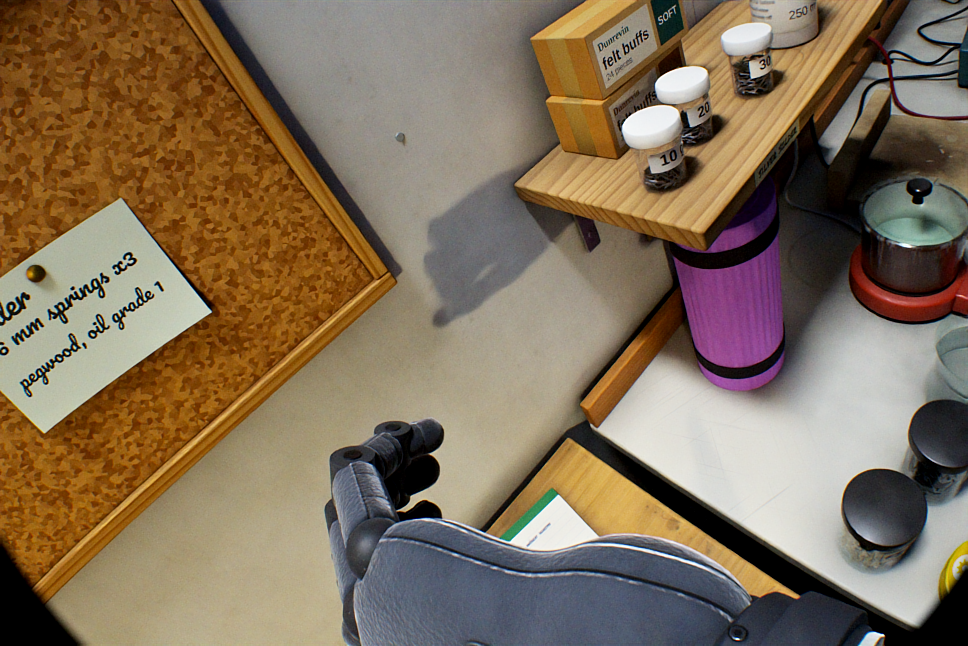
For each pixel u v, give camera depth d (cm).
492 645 10.4
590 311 56.8
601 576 10.1
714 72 44.9
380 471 18.2
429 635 11.2
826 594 100.1
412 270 40.2
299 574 40.9
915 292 50.4
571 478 54.5
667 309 63.5
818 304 59.8
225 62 26.7
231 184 29.1
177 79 25.8
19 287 23.3
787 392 53.5
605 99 37.7
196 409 31.0
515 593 10.8
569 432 60.7
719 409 55.5
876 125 70.1
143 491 29.5
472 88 39.3
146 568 32.2
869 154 70.7
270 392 33.5
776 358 53.4
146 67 24.7
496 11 38.7
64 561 26.9
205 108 27.1
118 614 31.3
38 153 22.6
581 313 55.9
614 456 69.6
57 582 26.6
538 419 56.1
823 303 59.6
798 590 103.5
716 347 52.5
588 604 9.8
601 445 66.5
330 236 33.9
